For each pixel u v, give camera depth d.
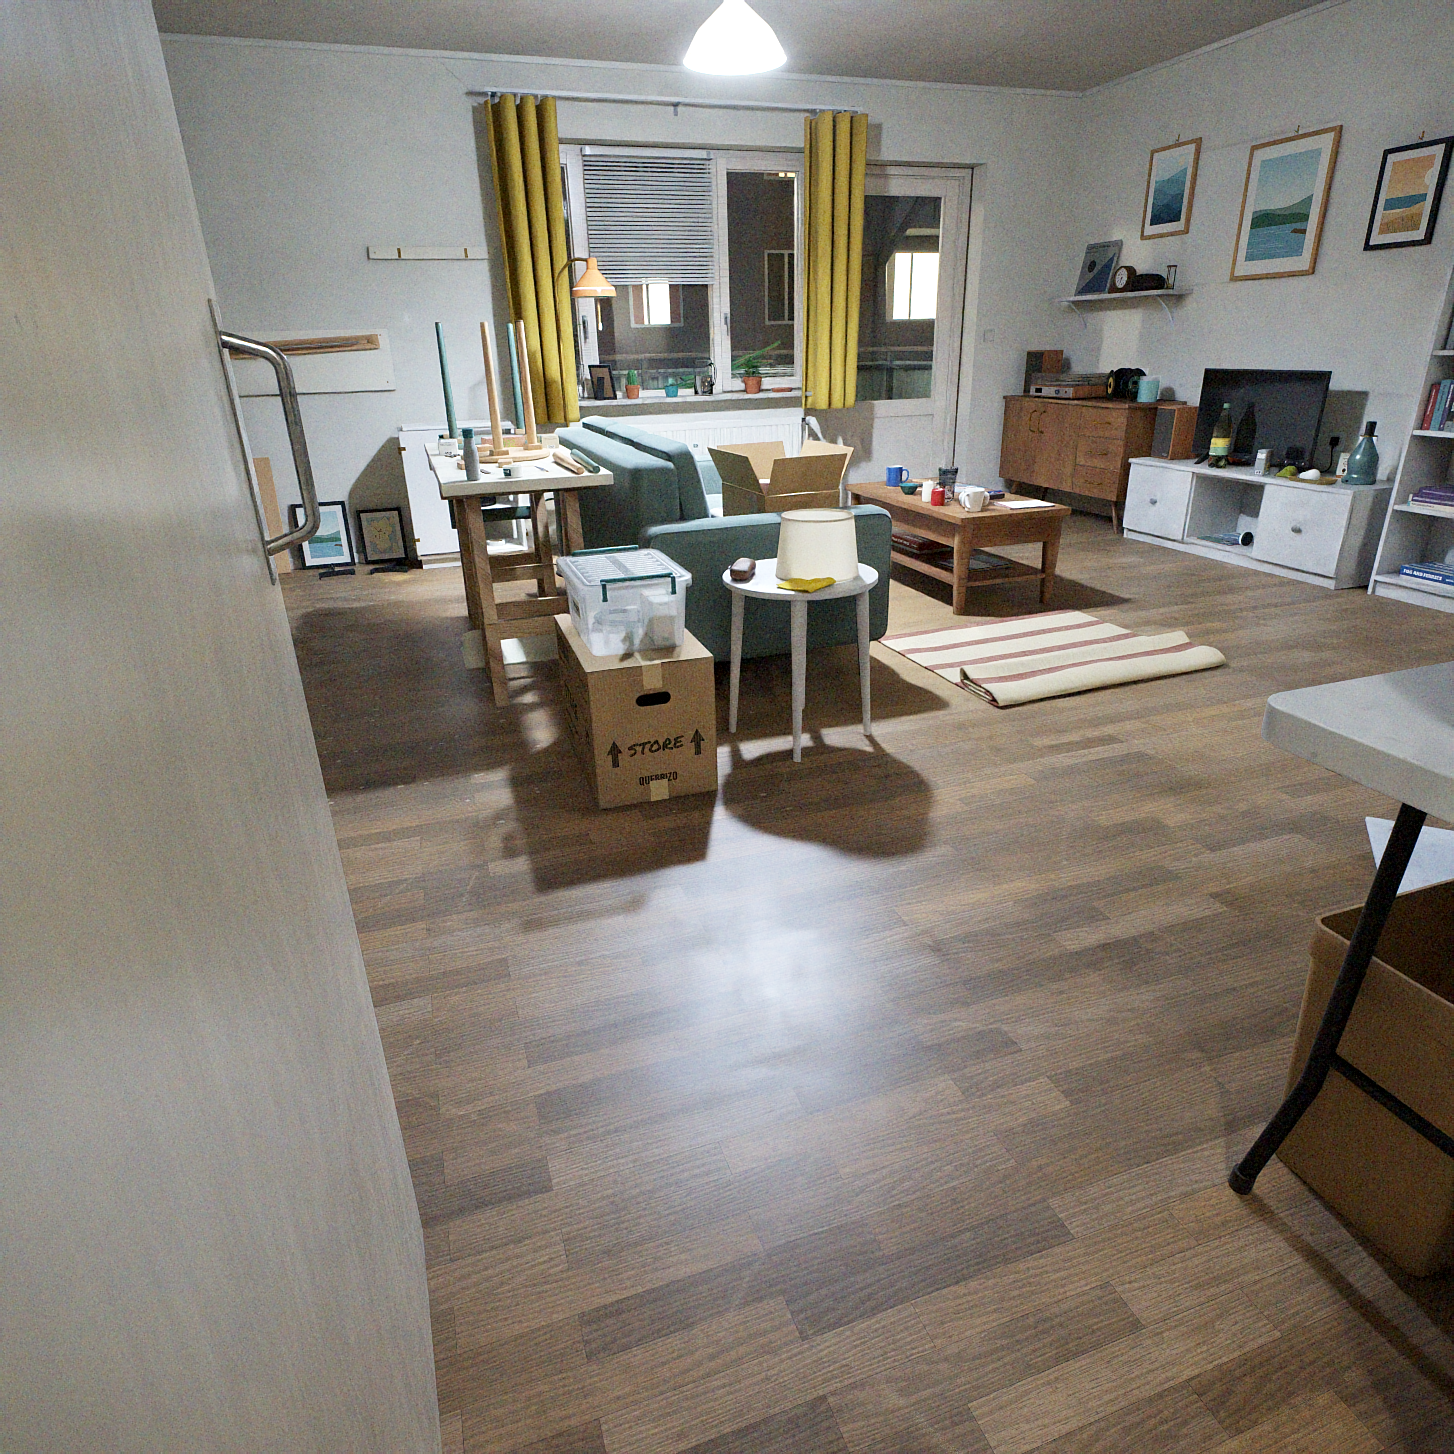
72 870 0.266
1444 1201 1.116
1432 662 3.294
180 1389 0.279
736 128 5.150
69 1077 0.240
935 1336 1.121
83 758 0.290
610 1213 1.292
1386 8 4.002
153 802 0.357
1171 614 3.932
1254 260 4.764
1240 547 4.741
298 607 4.416
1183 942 1.829
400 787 2.568
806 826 2.303
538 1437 1.029
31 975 0.229
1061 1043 1.578
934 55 4.884
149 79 0.652
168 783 0.383
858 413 6.229
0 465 0.265
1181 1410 1.037
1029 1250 1.223
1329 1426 1.019
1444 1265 1.178
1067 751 2.675
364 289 4.842
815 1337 1.124
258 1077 0.452
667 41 4.537
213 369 0.716
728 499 3.389
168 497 0.478
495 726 2.964
